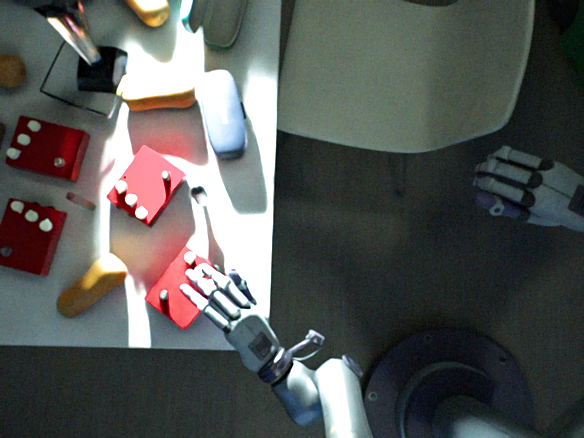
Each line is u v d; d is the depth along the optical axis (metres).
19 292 0.995
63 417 1.677
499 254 1.849
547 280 1.851
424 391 1.633
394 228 1.832
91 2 1.074
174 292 0.981
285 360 0.924
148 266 1.019
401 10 1.441
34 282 1.000
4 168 1.021
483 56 1.240
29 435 1.663
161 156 1.009
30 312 0.993
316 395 0.916
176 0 1.088
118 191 0.995
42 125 0.999
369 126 1.397
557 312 1.840
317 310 1.778
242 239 1.039
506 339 1.815
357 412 0.818
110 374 1.703
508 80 1.115
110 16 1.074
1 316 0.988
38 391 1.680
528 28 1.109
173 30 1.080
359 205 1.832
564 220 0.697
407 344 1.740
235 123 1.019
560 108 1.933
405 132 1.393
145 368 1.713
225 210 1.044
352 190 1.837
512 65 1.121
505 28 1.177
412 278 1.815
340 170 1.842
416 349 1.741
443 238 1.841
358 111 1.402
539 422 1.789
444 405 1.599
